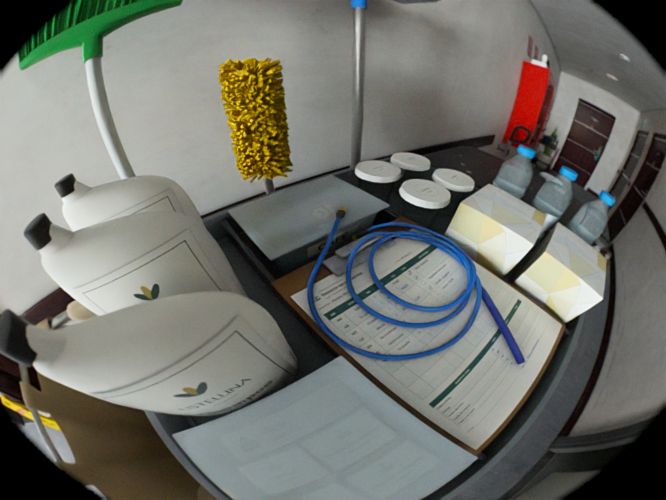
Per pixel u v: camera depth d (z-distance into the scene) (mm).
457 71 628
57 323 186
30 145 124
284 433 152
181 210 222
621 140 1684
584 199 2627
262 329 127
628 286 912
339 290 258
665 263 461
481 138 1139
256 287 319
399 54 457
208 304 94
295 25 278
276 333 148
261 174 378
